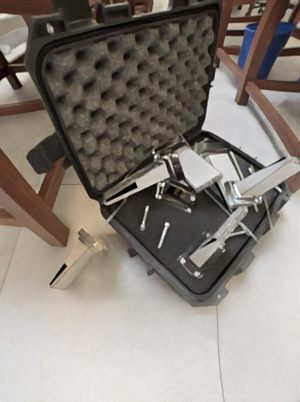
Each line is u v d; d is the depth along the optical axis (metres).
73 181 0.638
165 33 0.278
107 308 0.426
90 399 0.323
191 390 0.326
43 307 0.420
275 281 0.439
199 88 0.432
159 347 0.374
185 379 0.336
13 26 1.771
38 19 0.158
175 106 0.423
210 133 0.553
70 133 0.289
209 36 0.340
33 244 0.516
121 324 0.405
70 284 0.456
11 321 0.399
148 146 0.435
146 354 0.366
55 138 0.263
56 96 0.220
